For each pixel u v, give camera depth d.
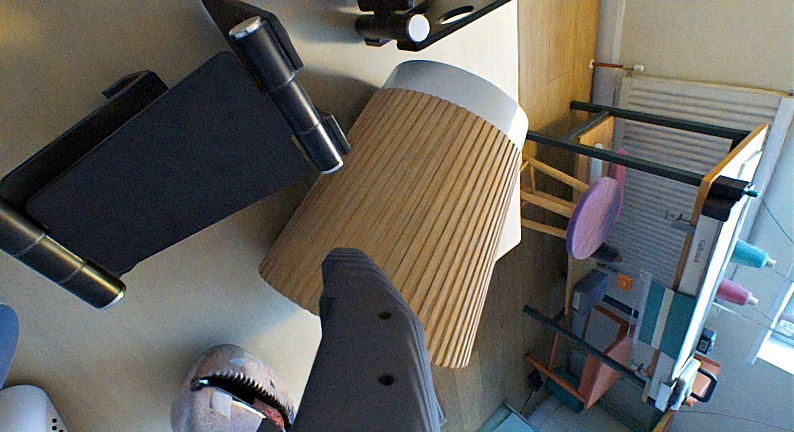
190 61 0.156
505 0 0.163
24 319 0.152
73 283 0.114
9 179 0.106
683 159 1.750
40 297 0.153
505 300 2.196
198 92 0.109
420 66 0.170
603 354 2.036
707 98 1.569
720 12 1.475
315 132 0.126
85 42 0.135
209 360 0.181
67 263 0.112
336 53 0.191
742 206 1.266
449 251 0.150
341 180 0.160
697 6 1.519
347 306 0.051
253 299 0.211
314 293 0.143
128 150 0.108
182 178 0.117
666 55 1.676
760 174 1.548
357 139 0.168
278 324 0.227
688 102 1.627
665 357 1.613
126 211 0.115
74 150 0.118
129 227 0.117
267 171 0.128
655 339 1.589
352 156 0.164
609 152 1.479
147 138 0.108
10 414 0.143
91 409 0.180
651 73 1.754
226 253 0.193
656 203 1.943
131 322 0.177
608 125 1.769
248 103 0.116
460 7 0.175
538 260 2.268
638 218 2.052
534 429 2.499
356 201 0.152
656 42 1.683
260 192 0.131
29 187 0.110
